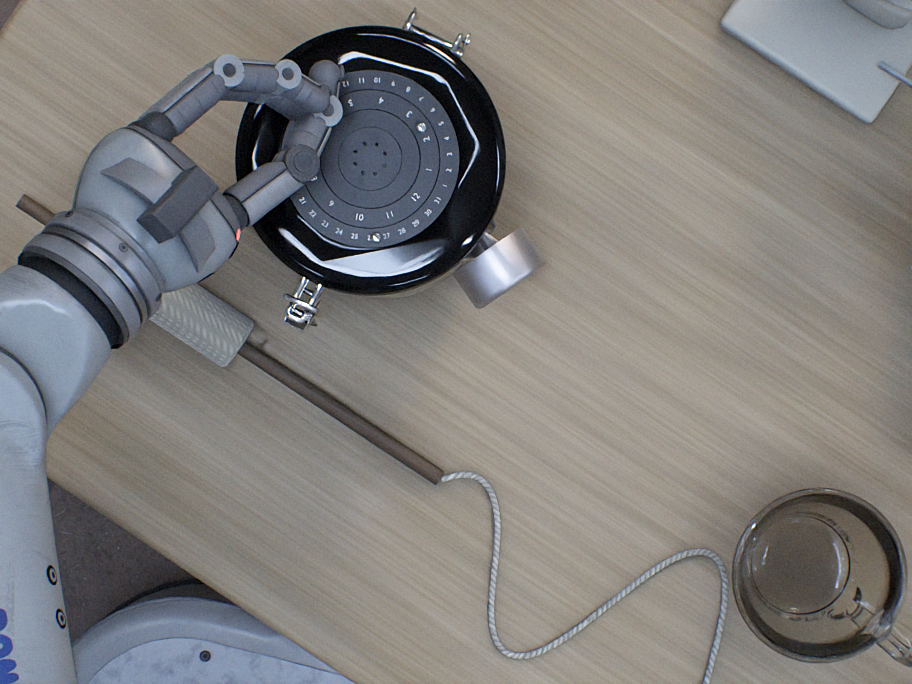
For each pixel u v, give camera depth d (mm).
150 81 1330
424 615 1324
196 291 1292
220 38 1330
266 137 1144
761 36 1316
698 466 1326
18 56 1330
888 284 1328
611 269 1328
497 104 1330
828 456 1326
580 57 1330
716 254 1328
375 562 1325
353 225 1143
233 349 1291
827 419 1326
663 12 1331
